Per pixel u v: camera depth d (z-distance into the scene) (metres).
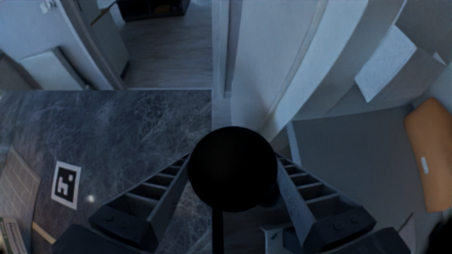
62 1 0.560
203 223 0.186
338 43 0.139
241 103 0.764
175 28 2.171
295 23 0.214
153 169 0.242
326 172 0.202
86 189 0.196
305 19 0.184
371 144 0.218
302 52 0.214
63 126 0.277
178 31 2.111
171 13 2.335
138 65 1.671
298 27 0.206
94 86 1.255
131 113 0.314
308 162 0.218
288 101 0.283
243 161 0.097
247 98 0.617
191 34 2.049
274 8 0.294
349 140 0.233
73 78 1.009
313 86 0.198
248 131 0.106
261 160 0.096
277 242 0.496
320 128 0.257
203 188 0.091
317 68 0.187
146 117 0.310
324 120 0.267
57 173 0.199
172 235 0.169
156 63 1.684
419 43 0.093
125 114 0.312
